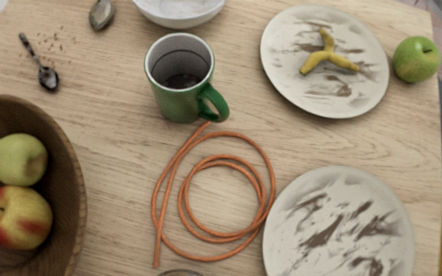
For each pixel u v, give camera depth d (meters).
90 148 0.424
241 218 0.406
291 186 0.405
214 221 0.402
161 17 0.423
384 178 0.436
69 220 0.353
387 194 0.410
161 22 0.437
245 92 0.468
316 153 0.443
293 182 0.406
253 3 0.528
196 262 0.383
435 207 0.425
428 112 0.479
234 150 0.436
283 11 0.501
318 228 0.401
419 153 0.453
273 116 0.458
